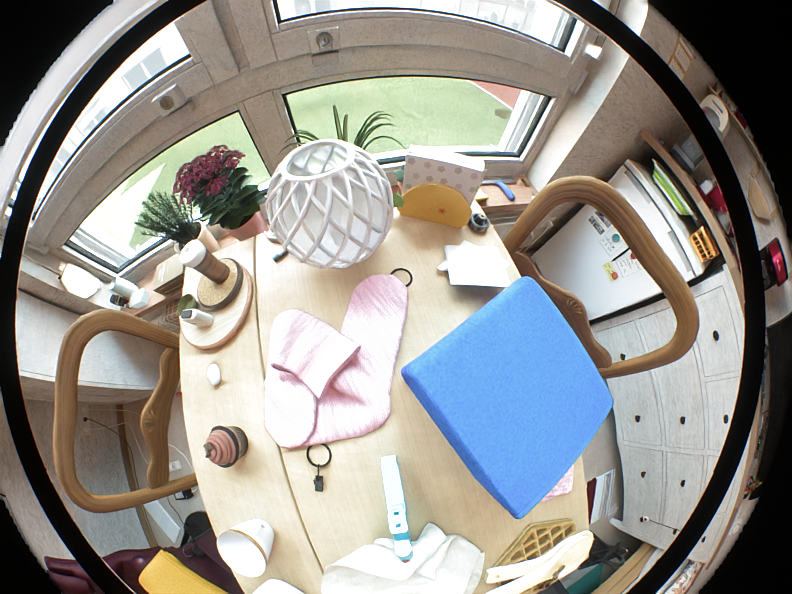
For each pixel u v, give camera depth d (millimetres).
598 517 681
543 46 199
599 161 491
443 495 248
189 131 284
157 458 320
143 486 770
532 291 213
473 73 320
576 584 457
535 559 184
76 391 168
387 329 309
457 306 329
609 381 813
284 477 257
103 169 206
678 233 308
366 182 205
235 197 400
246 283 333
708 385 251
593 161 495
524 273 442
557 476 154
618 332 732
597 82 221
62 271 274
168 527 691
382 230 260
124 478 704
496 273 311
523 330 200
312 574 206
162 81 141
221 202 391
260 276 351
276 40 180
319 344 297
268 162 458
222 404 287
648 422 551
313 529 233
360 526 236
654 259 197
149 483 276
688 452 286
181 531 705
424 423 280
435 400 183
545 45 194
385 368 293
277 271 353
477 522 231
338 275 348
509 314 205
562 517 217
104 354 506
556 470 156
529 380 185
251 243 375
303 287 343
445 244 363
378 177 217
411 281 336
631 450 632
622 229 226
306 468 262
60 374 134
